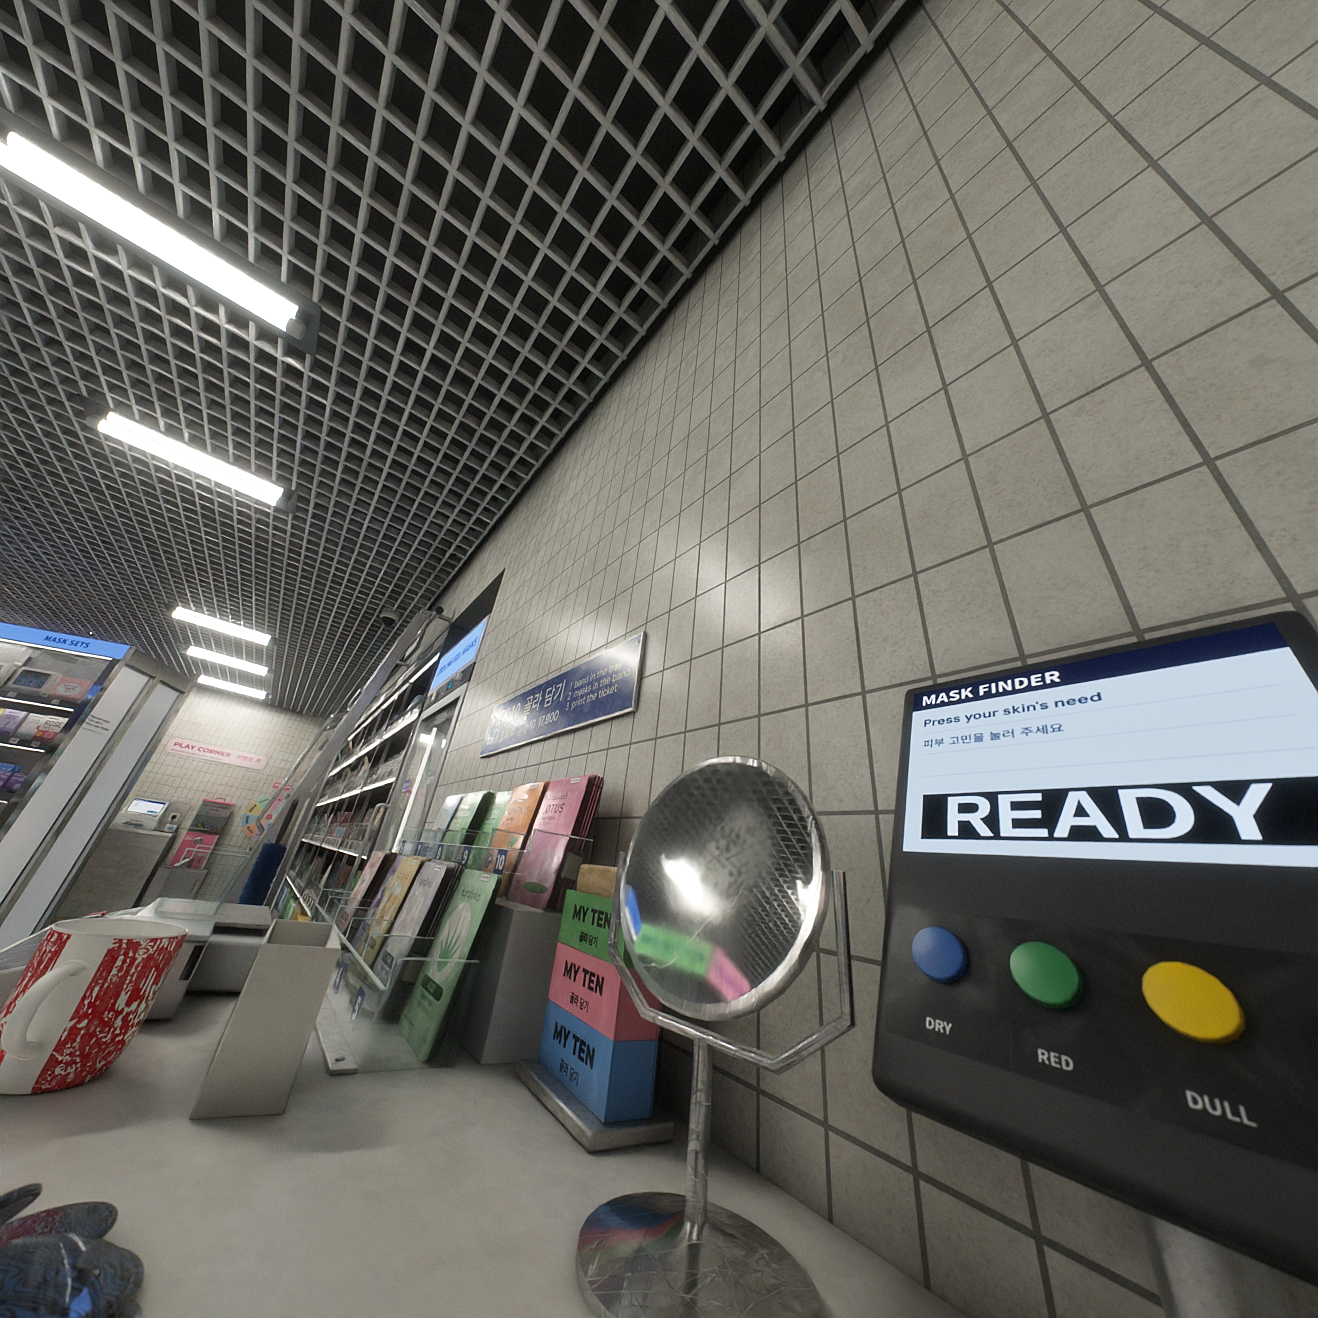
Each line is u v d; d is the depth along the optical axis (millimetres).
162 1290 201
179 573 3279
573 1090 406
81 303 1590
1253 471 287
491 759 1166
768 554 619
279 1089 341
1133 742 239
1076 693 276
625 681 774
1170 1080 164
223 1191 260
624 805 664
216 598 3527
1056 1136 172
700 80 1210
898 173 711
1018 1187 256
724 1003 275
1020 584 366
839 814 412
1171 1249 161
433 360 1652
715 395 927
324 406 2285
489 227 1551
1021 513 385
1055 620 339
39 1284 157
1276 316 305
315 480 2208
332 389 1748
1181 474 314
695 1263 236
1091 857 220
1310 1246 130
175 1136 298
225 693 6100
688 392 1043
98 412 2001
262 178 1515
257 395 1848
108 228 1357
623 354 1487
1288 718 205
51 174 1237
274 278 1419
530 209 1494
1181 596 292
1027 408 414
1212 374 320
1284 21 367
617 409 1439
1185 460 315
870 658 445
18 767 3232
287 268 1395
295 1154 298
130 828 4942
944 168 629
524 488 2114
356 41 1229
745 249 1092
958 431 461
